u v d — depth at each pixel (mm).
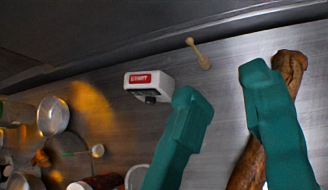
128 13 305
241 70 102
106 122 435
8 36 322
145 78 322
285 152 68
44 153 481
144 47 407
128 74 344
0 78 651
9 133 612
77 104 486
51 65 506
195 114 128
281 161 67
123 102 427
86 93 480
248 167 265
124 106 424
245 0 285
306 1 277
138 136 395
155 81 319
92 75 485
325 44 288
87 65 478
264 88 95
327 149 257
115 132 420
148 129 389
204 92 359
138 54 439
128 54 435
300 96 291
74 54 432
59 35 346
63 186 452
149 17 321
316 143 266
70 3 265
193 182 331
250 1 287
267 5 294
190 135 119
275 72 97
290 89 261
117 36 373
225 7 302
